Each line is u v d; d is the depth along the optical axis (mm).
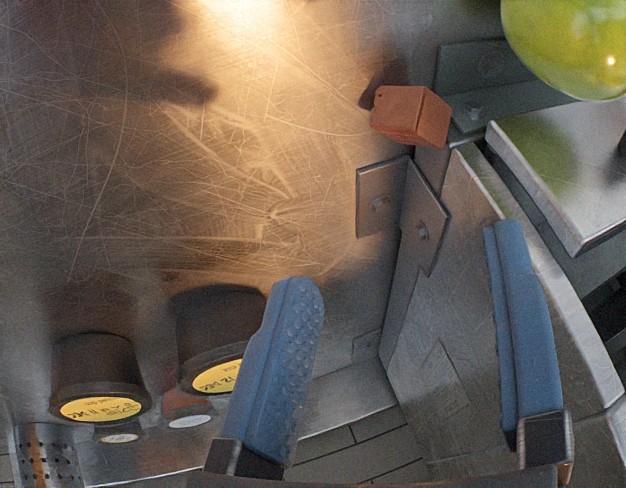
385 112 185
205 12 130
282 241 271
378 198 259
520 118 175
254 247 265
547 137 168
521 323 76
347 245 303
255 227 249
